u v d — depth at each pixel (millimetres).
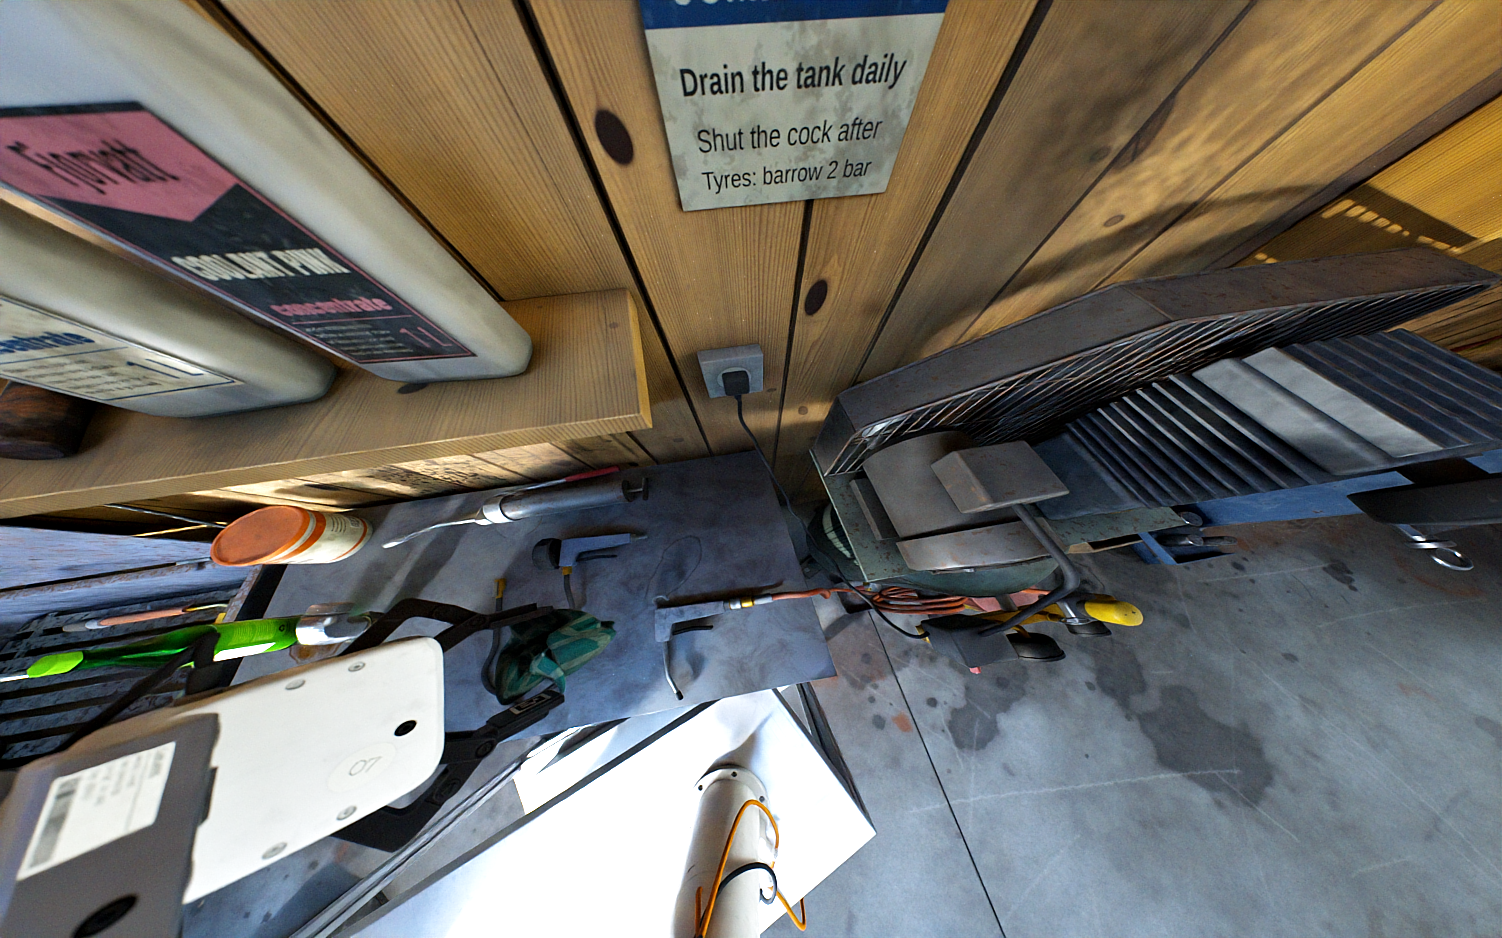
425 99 165
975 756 1039
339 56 148
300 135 113
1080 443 383
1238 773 1007
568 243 243
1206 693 1112
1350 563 1325
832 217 257
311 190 115
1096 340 250
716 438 632
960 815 971
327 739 142
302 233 123
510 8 144
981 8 166
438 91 163
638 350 254
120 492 195
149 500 502
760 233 258
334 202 121
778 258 282
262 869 942
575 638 218
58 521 517
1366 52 211
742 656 479
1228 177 280
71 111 89
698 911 268
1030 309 411
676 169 207
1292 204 319
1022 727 1075
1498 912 858
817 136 203
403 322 166
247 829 122
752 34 160
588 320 260
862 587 1142
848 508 468
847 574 890
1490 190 257
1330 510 538
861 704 1115
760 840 395
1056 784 1002
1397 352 233
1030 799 986
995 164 238
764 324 356
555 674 211
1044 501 444
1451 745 1031
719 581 535
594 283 277
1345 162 284
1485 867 898
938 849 936
